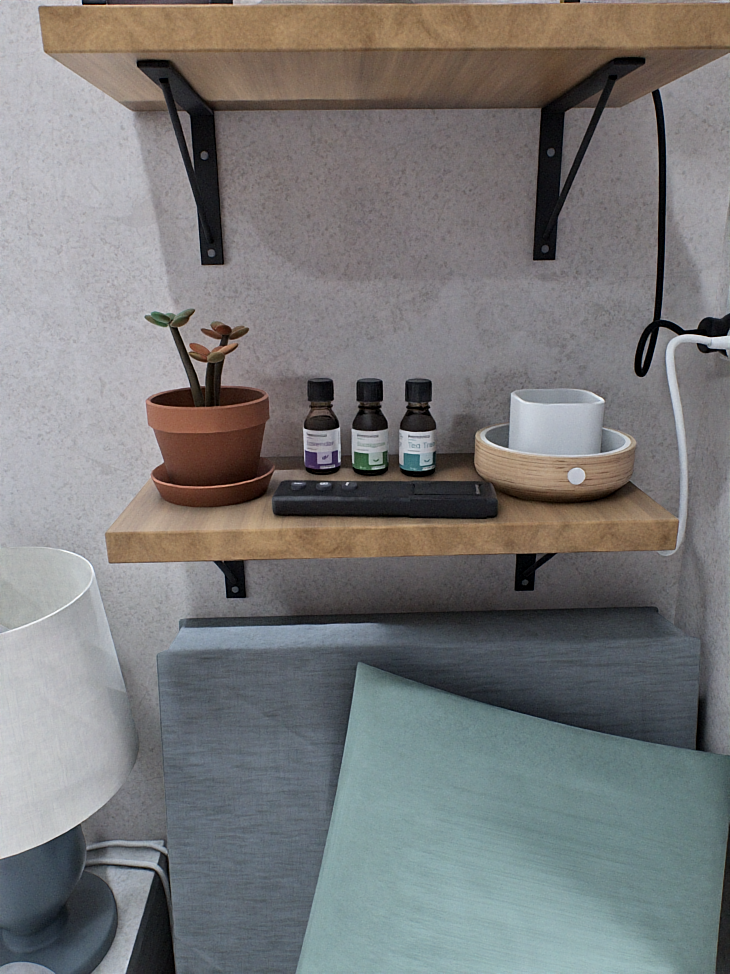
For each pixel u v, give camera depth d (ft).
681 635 2.240
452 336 2.288
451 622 2.391
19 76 2.035
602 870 1.946
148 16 1.433
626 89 1.856
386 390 2.333
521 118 2.107
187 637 2.296
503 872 1.900
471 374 2.326
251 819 2.256
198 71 1.613
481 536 1.786
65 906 2.403
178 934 2.323
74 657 1.942
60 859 2.200
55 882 2.190
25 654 1.826
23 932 2.259
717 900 2.044
